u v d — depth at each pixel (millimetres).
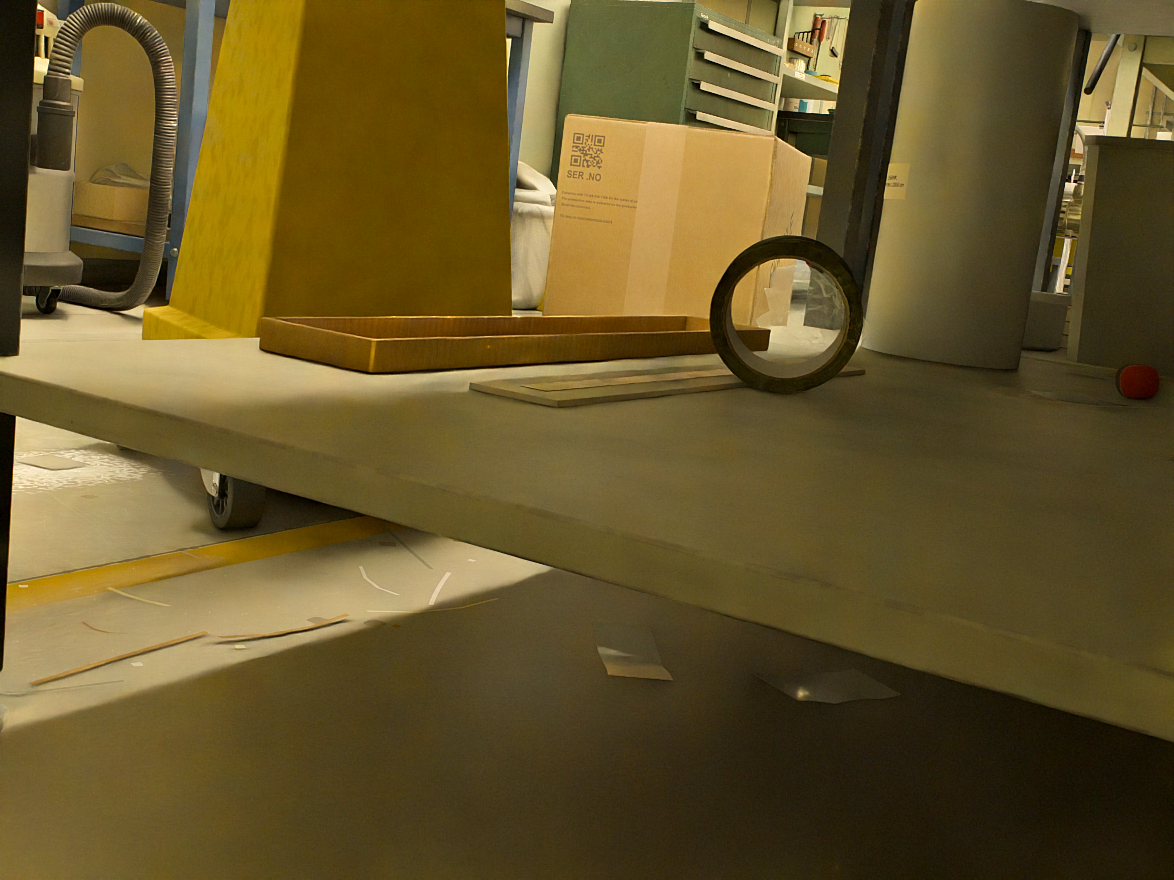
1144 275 1569
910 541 521
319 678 863
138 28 2300
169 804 671
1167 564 537
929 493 628
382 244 1275
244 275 1259
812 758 832
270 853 635
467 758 769
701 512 526
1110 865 734
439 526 520
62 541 1090
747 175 3167
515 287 3862
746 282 3200
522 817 704
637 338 1050
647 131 3214
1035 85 1309
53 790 670
